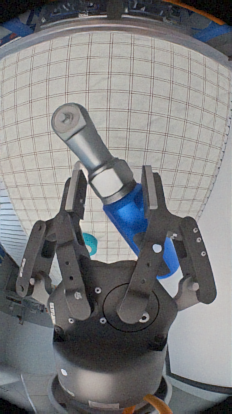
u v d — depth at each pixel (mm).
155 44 171
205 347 313
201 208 581
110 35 153
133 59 221
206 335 353
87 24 108
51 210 559
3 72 170
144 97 308
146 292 61
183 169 460
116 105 326
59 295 69
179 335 573
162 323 56
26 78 221
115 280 70
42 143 382
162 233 77
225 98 259
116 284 69
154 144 406
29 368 1002
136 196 109
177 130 371
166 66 228
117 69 247
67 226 85
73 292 63
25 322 1968
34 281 72
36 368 1071
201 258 68
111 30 137
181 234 79
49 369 1155
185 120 345
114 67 242
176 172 469
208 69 199
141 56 211
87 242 619
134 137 392
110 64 234
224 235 430
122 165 108
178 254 89
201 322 432
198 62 190
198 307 500
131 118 353
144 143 404
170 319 57
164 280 1003
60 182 480
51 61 201
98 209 565
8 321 1801
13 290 2442
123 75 261
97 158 102
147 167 99
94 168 106
